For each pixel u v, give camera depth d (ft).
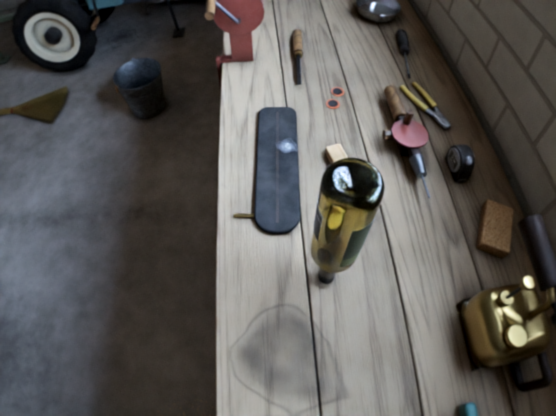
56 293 5.099
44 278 5.234
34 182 6.287
